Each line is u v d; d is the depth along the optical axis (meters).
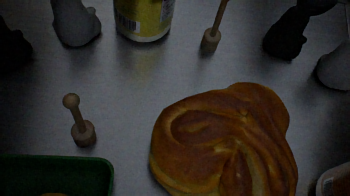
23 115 0.404
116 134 0.411
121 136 0.411
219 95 0.404
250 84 0.423
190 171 0.364
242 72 0.469
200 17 0.492
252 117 0.396
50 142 0.397
